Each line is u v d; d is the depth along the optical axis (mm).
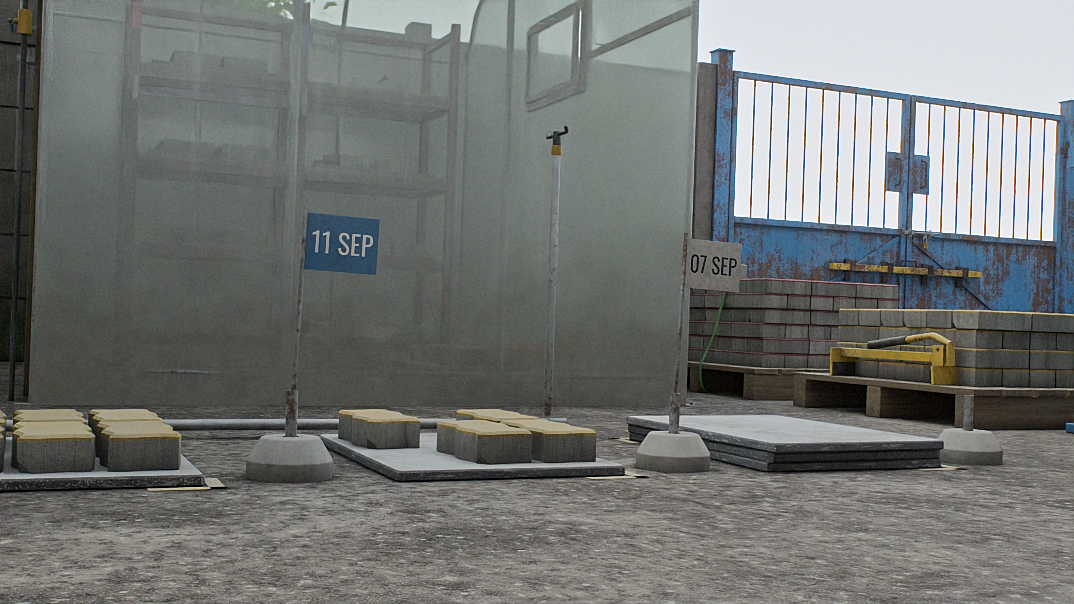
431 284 3693
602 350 3938
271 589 1201
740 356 4805
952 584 1337
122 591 1172
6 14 5473
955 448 2578
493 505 1785
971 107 7809
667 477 2178
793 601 1227
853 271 7372
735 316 4849
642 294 3997
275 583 1228
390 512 1691
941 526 1734
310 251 2031
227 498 1765
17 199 3346
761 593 1259
